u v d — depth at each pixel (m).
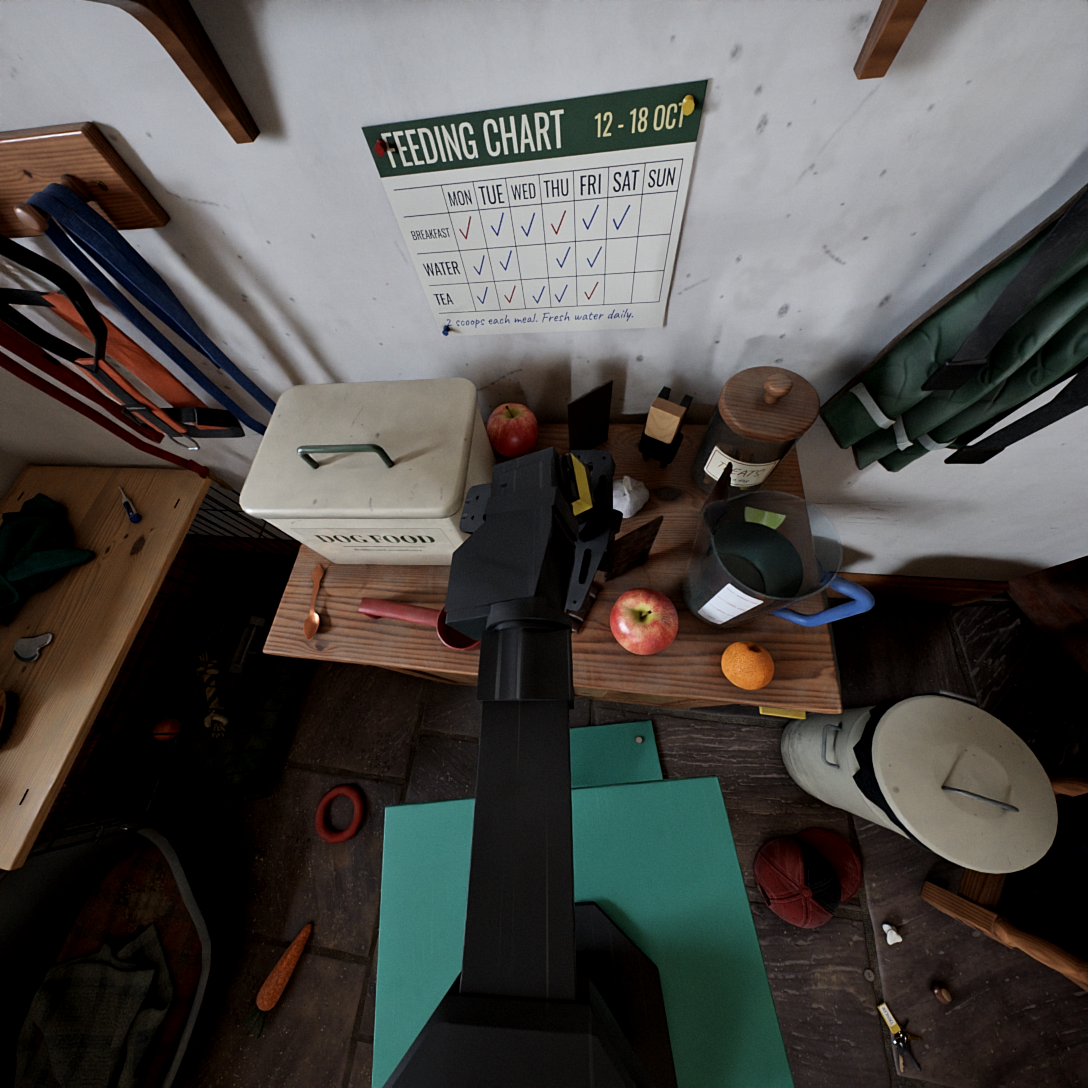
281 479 0.439
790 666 0.466
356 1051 0.980
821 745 0.929
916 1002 0.908
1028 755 0.706
